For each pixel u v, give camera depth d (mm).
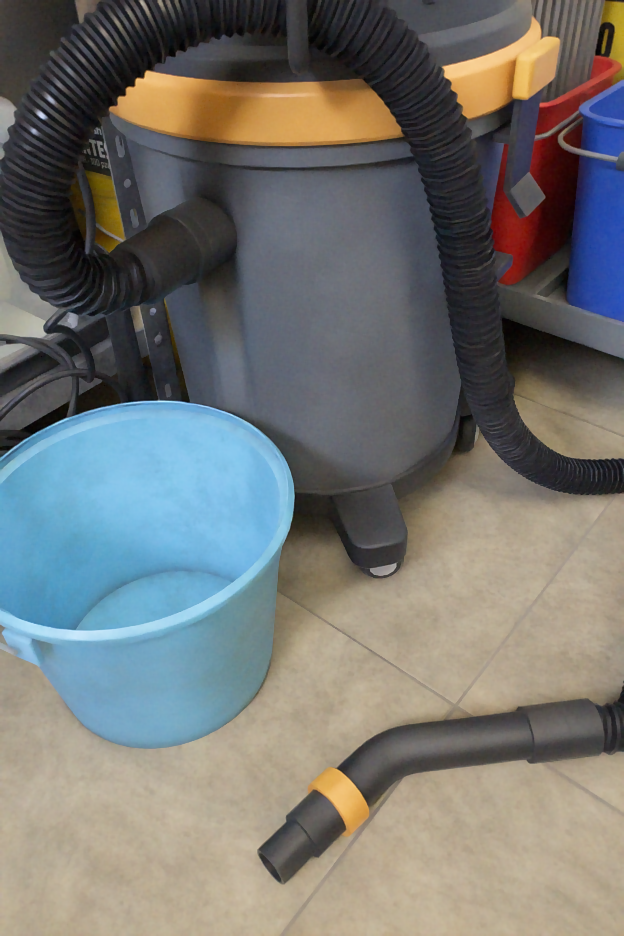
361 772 609
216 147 539
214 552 800
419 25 503
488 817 623
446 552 839
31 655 537
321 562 835
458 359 650
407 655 741
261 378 687
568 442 971
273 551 570
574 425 996
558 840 607
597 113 853
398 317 647
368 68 460
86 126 421
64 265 465
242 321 650
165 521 787
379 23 445
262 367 678
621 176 821
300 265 598
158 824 628
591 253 896
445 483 922
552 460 815
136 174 652
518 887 582
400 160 552
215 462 730
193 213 567
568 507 884
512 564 823
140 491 762
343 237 582
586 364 1099
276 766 661
